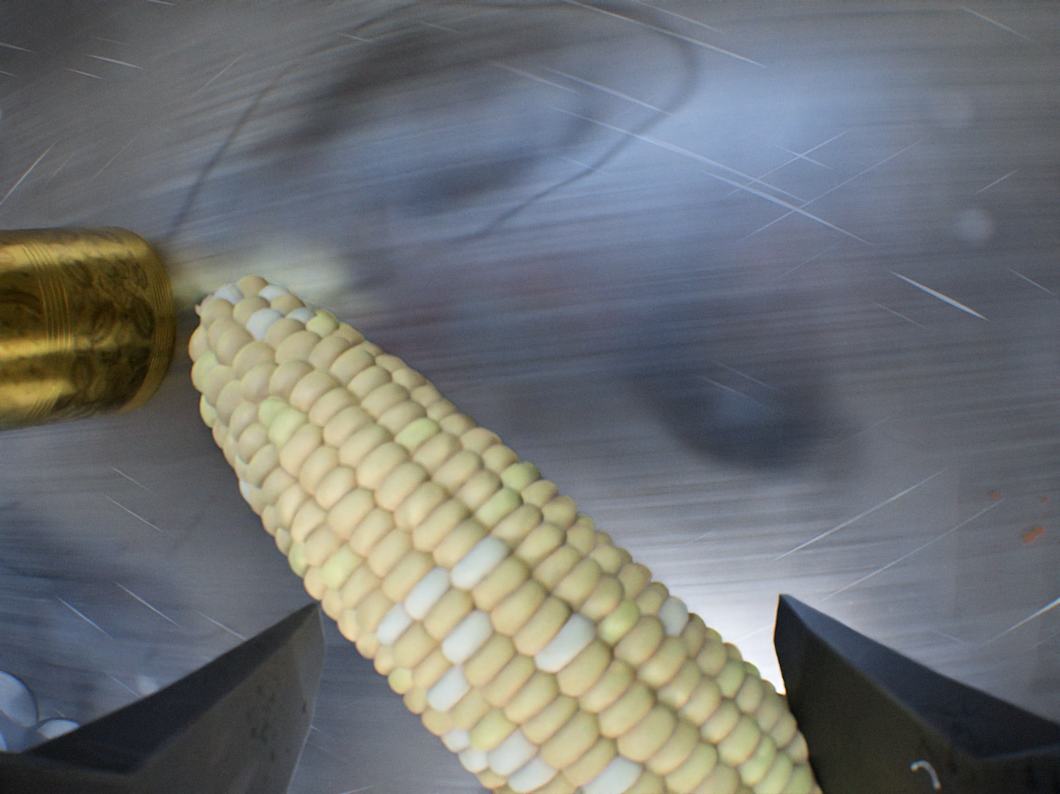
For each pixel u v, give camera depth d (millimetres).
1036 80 167
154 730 76
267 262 223
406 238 212
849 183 184
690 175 193
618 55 192
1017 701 192
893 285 186
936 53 173
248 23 213
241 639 245
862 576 198
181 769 75
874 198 184
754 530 203
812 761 100
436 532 103
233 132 219
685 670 101
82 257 196
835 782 93
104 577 257
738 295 195
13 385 170
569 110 197
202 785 79
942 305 183
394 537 105
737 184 191
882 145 181
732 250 194
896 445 191
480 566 101
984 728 68
